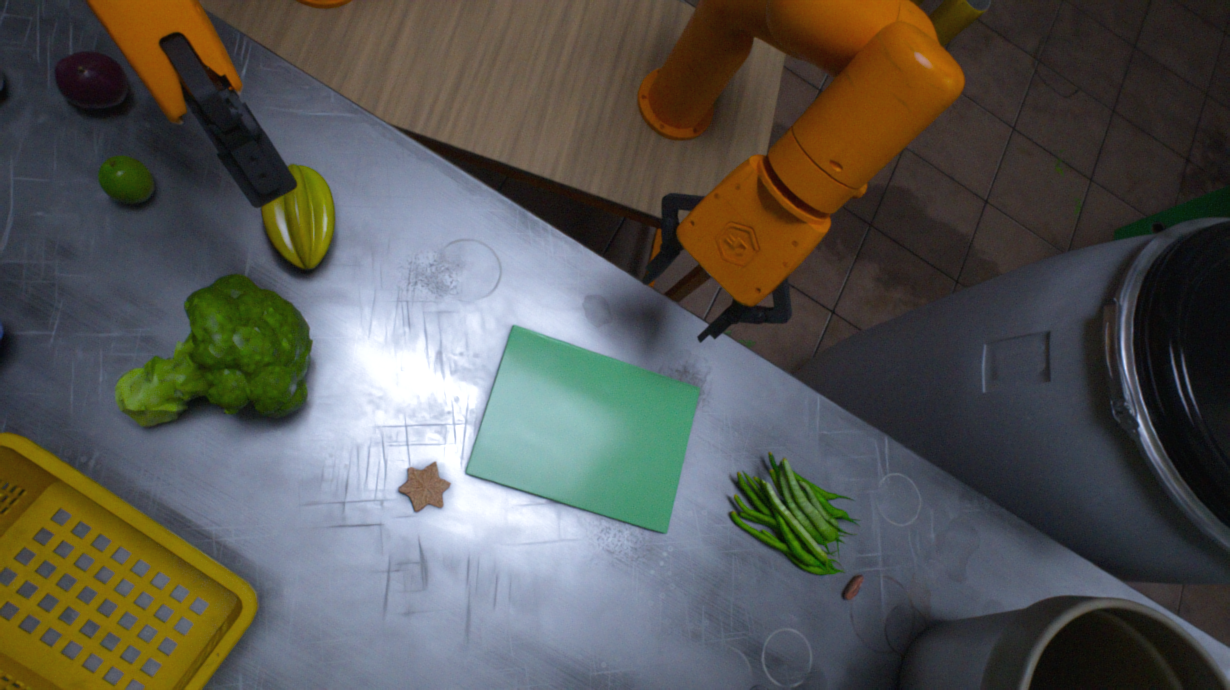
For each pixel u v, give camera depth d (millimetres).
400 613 685
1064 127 2197
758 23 836
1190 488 787
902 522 838
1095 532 899
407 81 1003
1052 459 897
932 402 1075
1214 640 901
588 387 775
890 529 832
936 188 2014
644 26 1125
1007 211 2058
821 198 543
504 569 718
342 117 795
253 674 643
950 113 2099
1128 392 803
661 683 727
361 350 737
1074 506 898
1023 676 593
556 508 746
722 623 757
